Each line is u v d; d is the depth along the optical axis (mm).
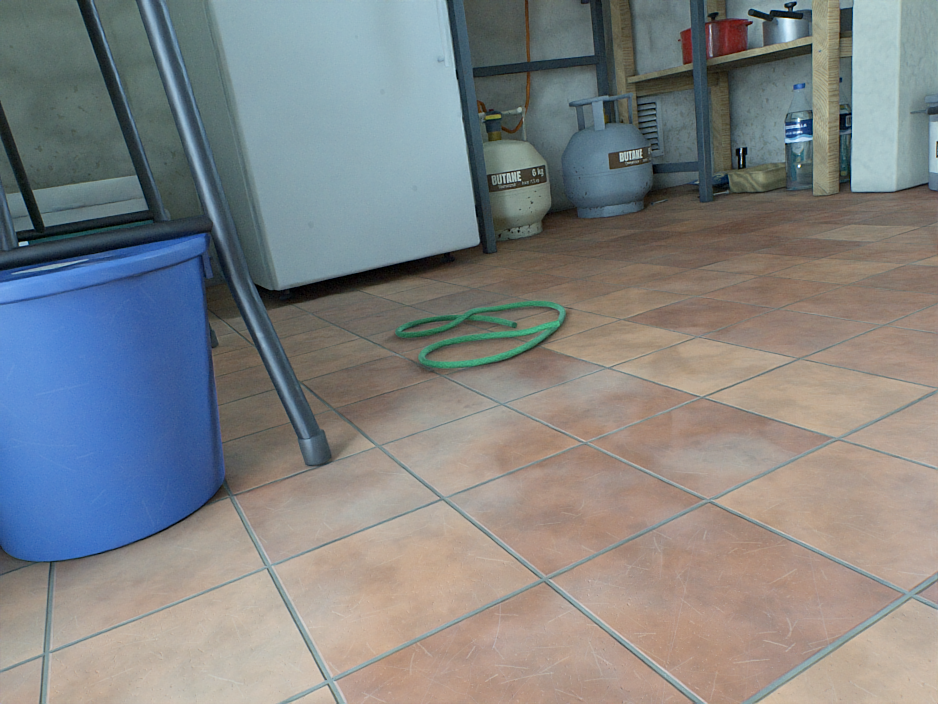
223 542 620
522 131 2567
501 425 781
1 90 1817
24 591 590
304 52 1553
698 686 387
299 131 1579
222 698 432
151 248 778
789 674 386
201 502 688
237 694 434
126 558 618
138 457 622
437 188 1763
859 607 427
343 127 1624
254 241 1678
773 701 370
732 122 2960
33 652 506
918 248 1281
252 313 715
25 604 570
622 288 1319
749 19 2757
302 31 1543
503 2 2431
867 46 1884
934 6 1854
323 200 1634
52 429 580
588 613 459
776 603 442
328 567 556
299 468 749
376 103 1650
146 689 451
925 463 573
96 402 589
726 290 1191
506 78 2497
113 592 568
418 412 858
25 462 586
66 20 1856
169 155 2030
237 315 1639
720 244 1587
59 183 1926
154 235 669
